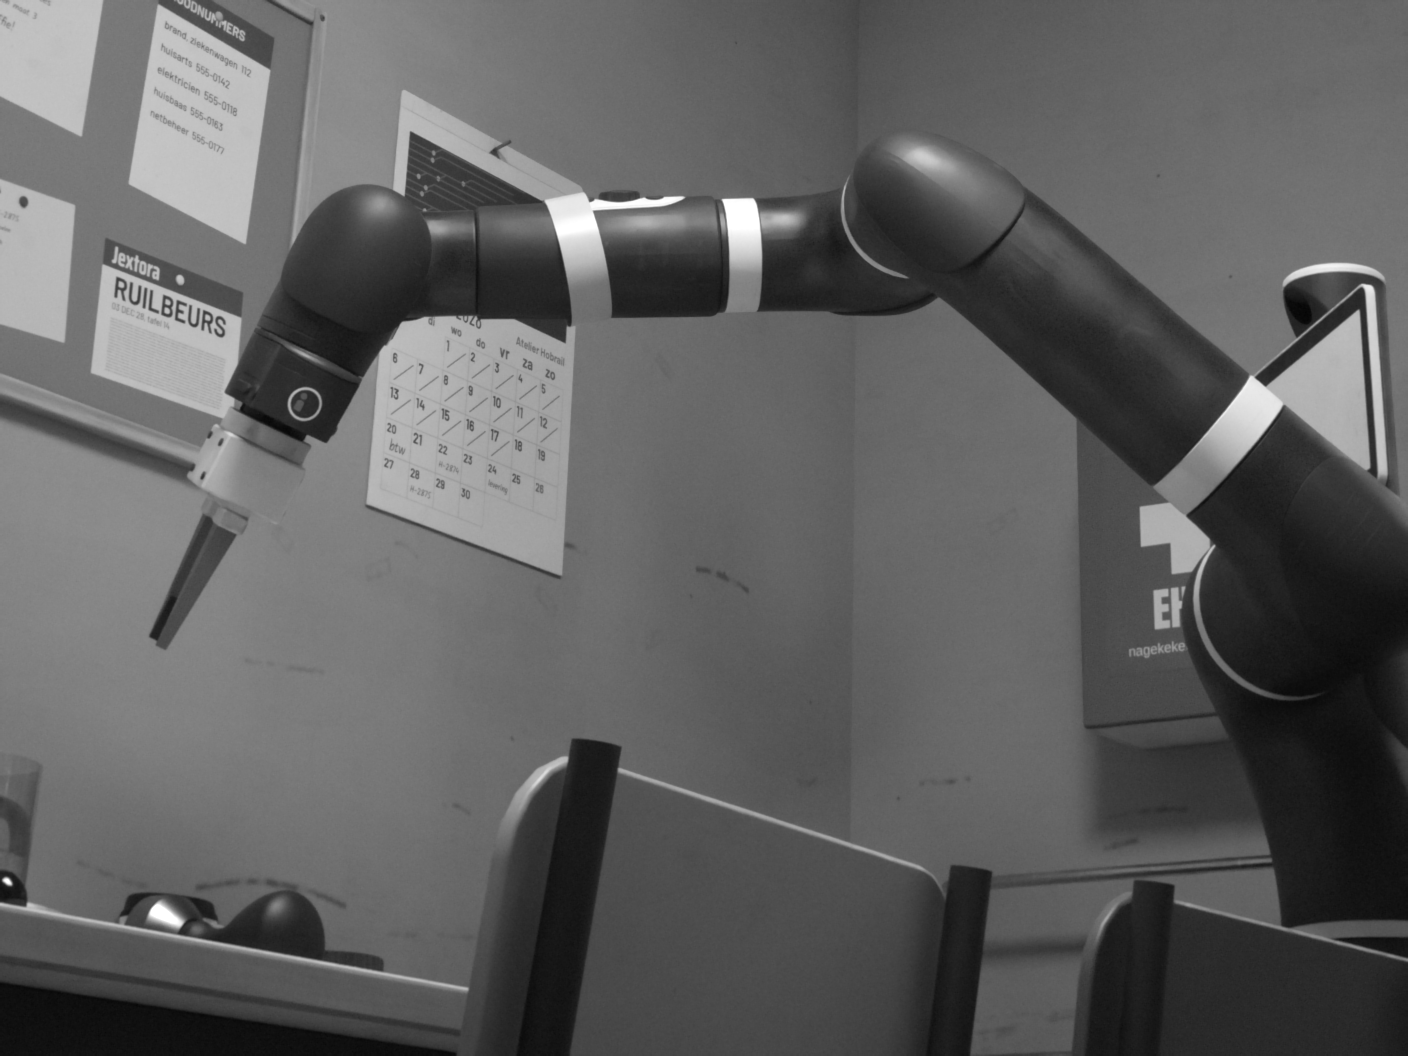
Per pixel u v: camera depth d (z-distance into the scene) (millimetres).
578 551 2912
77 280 2388
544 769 1195
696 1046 1273
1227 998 1572
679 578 3054
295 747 2502
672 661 3010
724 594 3120
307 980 1370
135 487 2407
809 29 3549
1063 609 3190
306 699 2527
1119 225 3337
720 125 3323
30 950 1233
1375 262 3142
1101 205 3361
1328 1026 1654
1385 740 2123
